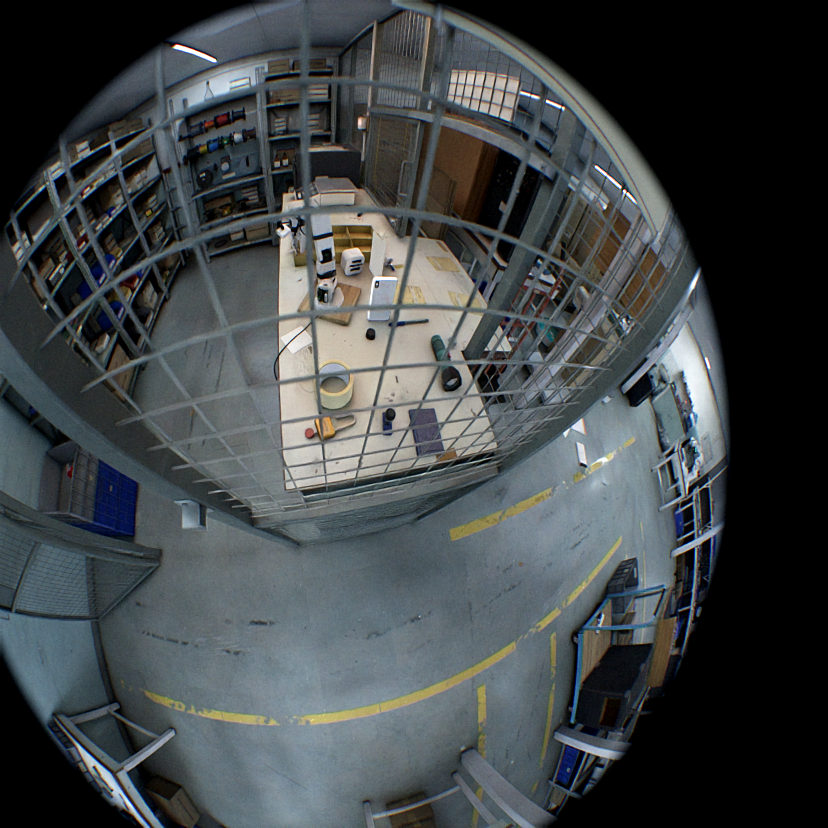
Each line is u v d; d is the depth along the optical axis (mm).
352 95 900
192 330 1892
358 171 1174
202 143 1264
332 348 673
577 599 1139
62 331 855
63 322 59
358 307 122
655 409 2094
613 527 1334
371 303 657
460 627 1161
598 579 1170
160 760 544
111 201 881
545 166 170
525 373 1881
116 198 915
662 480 1536
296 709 962
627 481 1519
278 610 1185
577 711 571
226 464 1470
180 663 979
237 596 1194
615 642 849
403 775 747
